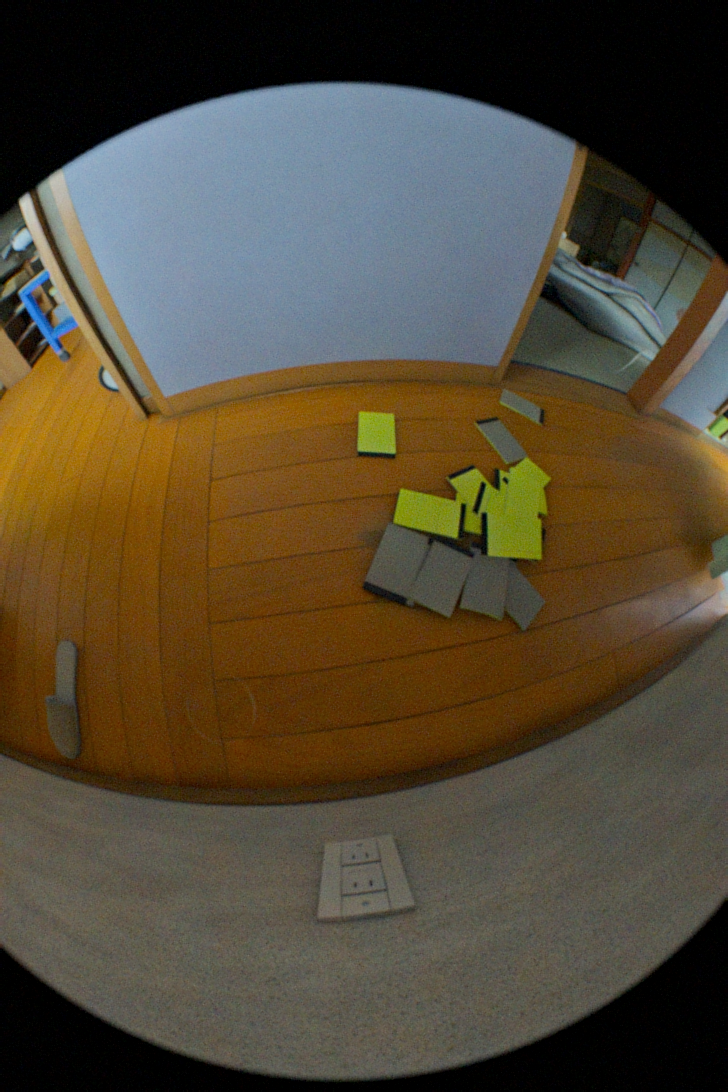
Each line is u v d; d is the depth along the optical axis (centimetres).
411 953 8.2
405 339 53.1
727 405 41.4
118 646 48.2
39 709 43.2
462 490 54.9
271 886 17.1
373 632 49.2
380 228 27.2
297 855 22.6
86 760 41.1
